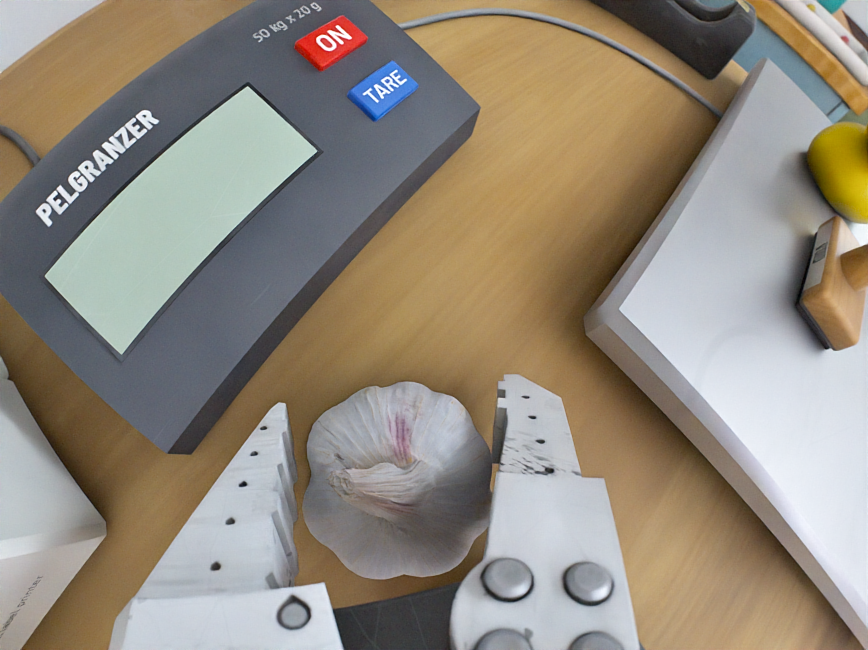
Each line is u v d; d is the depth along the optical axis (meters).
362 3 0.128
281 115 0.113
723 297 0.119
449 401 0.100
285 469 0.080
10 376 0.106
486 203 0.156
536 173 0.165
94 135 0.088
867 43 0.978
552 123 0.178
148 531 0.102
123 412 0.089
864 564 0.095
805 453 0.106
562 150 0.173
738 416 0.106
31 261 0.079
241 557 0.054
